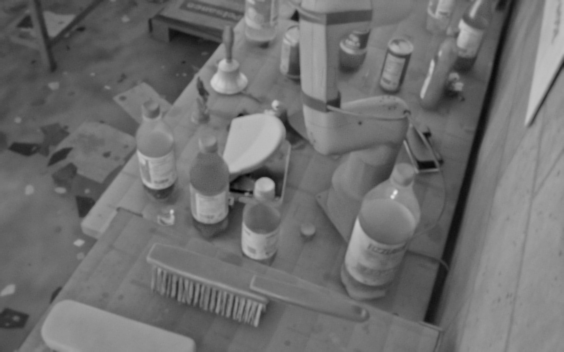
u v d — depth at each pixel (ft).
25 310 5.887
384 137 3.128
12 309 5.882
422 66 4.822
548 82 2.391
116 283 2.577
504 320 1.861
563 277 1.438
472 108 4.542
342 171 3.708
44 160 7.142
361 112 3.067
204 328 2.474
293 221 3.746
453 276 3.347
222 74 4.380
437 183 4.030
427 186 4.006
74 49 8.497
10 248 6.330
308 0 2.736
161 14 8.497
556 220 1.683
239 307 2.466
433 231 3.771
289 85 4.553
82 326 2.265
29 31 8.706
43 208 6.695
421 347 2.483
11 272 6.147
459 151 4.238
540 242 1.773
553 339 1.344
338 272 3.533
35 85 7.968
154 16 8.519
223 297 2.572
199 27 8.391
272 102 4.420
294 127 4.211
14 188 6.843
